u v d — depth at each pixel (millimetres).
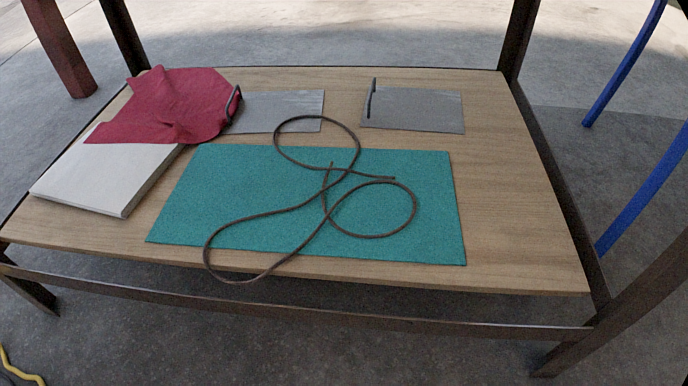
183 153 579
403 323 387
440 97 645
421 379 512
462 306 588
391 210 463
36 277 462
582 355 411
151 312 612
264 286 638
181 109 672
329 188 498
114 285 428
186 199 500
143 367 543
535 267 394
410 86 682
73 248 454
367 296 612
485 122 589
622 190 741
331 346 556
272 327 583
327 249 426
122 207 480
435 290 612
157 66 814
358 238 435
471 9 1545
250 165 543
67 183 523
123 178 522
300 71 751
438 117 602
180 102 691
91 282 433
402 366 528
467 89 664
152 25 1670
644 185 492
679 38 1386
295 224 456
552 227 431
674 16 1632
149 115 669
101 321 601
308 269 412
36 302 565
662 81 1078
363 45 1313
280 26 1501
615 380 476
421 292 611
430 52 1245
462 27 1397
